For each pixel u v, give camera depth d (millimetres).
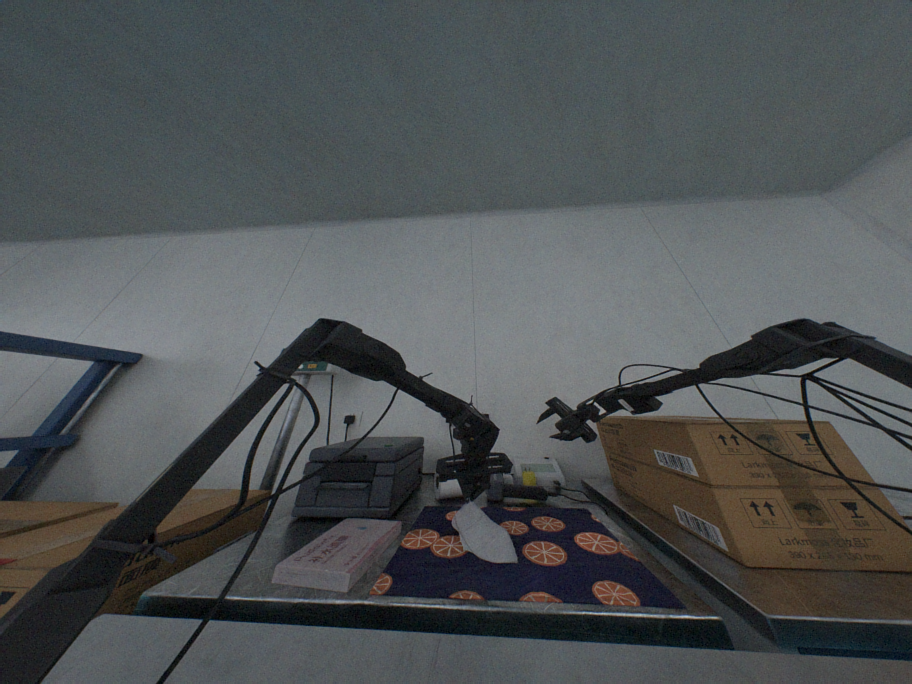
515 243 1450
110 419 1057
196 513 488
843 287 1130
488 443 432
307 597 296
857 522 358
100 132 1124
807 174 1365
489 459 465
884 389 895
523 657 228
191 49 869
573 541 413
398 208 1566
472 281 1317
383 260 1458
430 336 1157
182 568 439
